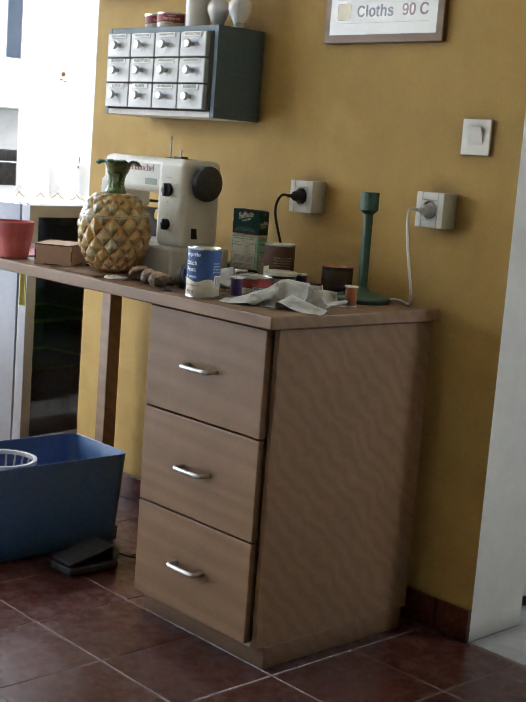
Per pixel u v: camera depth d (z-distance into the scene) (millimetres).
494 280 2699
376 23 2894
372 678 2568
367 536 2730
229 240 3345
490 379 2721
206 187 2963
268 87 3198
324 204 3071
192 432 2627
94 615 2795
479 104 2703
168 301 2638
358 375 2617
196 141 3425
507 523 2835
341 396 2592
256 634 2538
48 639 2641
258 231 3074
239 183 3302
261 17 3204
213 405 2570
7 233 3147
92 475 3226
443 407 2824
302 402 2513
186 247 3003
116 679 2469
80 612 2807
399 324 2682
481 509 2759
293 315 2447
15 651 2566
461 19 2727
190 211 2983
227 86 3138
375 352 2643
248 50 3166
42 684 2420
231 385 2524
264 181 3229
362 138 2965
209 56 3157
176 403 2662
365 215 2752
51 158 4848
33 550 3151
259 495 2498
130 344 3705
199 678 2504
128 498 3740
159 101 3250
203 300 2581
